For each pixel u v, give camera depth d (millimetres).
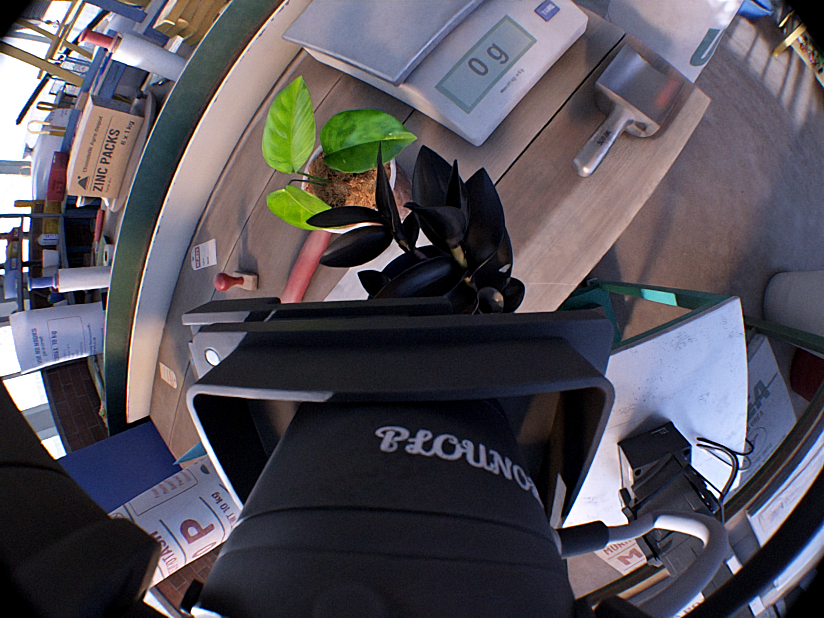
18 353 431
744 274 769
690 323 271
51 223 1224
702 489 149
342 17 270
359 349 60
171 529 318
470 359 53
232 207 504
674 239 897
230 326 66
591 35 260
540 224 336
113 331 715
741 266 772
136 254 651
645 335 314
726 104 649
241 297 518
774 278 674
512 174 338
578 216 318
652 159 270
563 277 335
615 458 320
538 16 235
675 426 286
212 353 64
